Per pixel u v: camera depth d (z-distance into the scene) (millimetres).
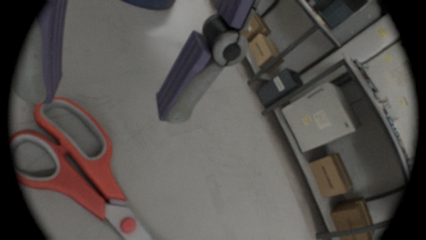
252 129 284
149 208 145
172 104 69
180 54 66
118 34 213
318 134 1542
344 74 1818
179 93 65
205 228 165
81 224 112
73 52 167
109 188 126
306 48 2179
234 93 303
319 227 1552
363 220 1301
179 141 194
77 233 108
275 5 2453
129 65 202
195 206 170
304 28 2175
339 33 1542
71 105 135
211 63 59
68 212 111
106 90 171
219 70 62
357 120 1581
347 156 1882
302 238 235
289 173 1656
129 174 149
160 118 73
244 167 234
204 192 183
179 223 154
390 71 1475
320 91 1514
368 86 1205
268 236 203
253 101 1881
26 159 107
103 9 217
